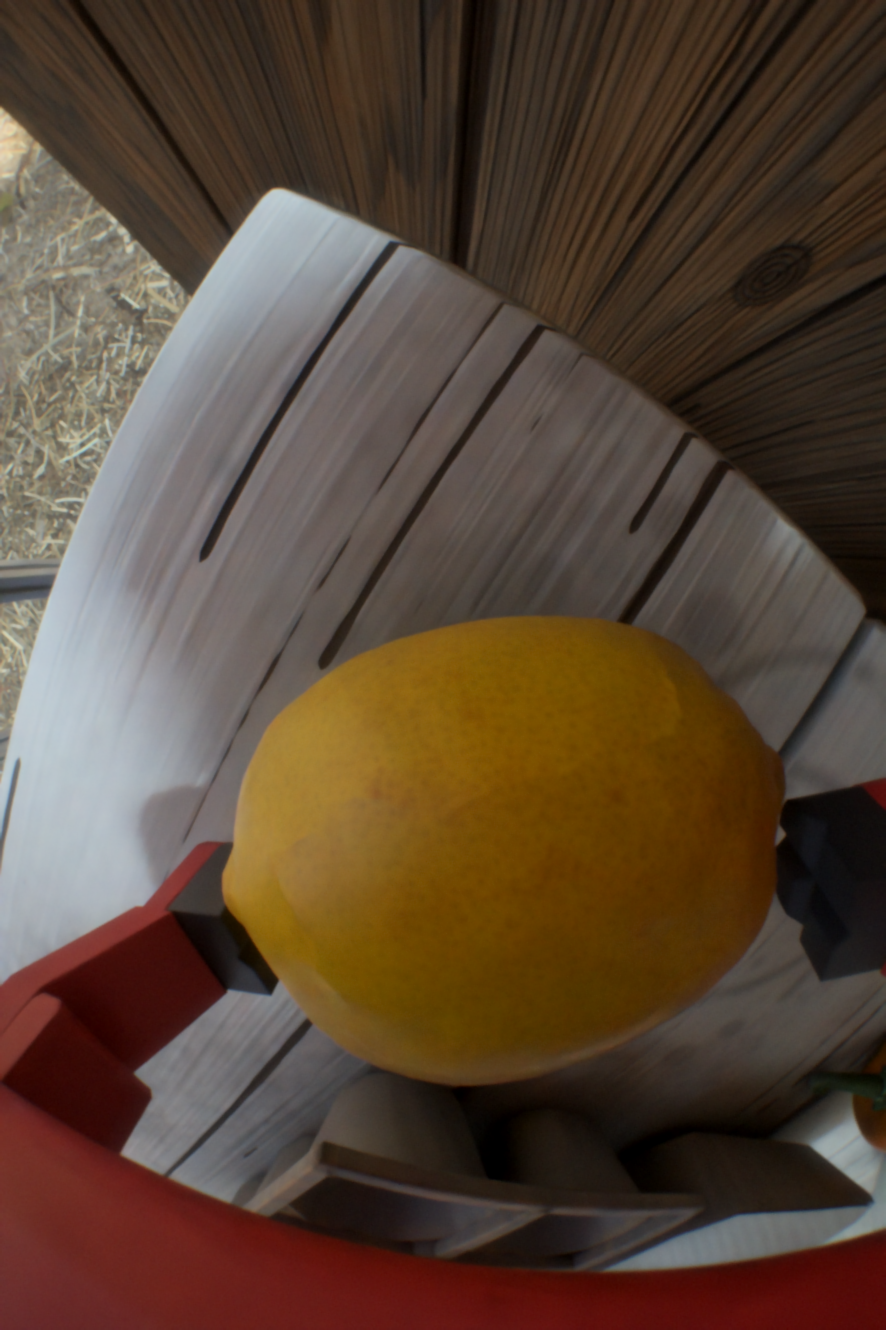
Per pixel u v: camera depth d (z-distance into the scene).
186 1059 0.103
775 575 0.073
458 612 0.075
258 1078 0.104
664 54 0.058
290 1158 0.100
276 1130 0.111
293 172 0.170
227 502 0.071
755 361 0.142
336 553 0.073
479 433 0.069
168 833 0.085
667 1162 0.099
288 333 0.065
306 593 0.075
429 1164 0.072
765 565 0.073
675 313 0.147
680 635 0.076
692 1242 0.119
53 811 0.085
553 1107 0.108
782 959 0.095
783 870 0.051
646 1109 0.110
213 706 0.079
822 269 0.089
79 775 0.083
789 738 0.086
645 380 0.202
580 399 0.068
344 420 0.069
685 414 0.207
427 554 0.073
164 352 0.065
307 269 0.063
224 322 0.064
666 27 0.051
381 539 0.073
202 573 0.074
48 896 0.091
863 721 0.080
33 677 0.078
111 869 0.088
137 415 0.068
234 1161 0.119
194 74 0.113
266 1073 0.103
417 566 0.074
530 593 0.075
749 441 0.190
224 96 0.125
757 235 0.093
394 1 0.068
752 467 0.207
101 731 0.080
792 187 0.073
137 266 0.758
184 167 0.194
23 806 0.085
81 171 0.228
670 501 0.071
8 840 0.087
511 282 0.188
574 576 0.074
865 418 0.125
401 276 0.063
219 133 0.153
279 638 0.076
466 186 0.146
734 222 0.094
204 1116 0.111
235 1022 0.098
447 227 0.170
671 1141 0.107
